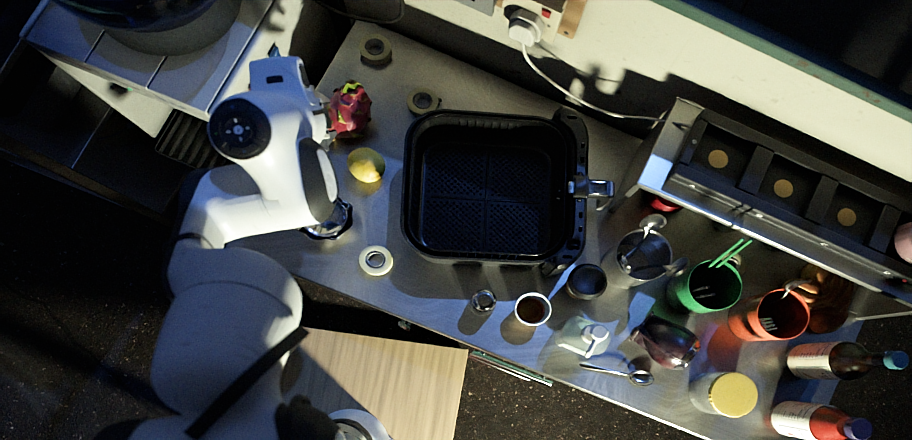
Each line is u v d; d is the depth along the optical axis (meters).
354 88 1.045
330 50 1.263
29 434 1.799
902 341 2.166
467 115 1.044
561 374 1.150
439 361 1.248
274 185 0.732
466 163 1.153
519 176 1.149
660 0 0.811
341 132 1.086
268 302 0.576
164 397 0.524
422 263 1.132
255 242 1.098
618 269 1.072
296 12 1.061
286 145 0.718
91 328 1.840
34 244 1.837
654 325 1.124
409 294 1.126
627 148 1.197
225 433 0.533
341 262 1.115
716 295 1.171
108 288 1.854
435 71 1.160
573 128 1.047
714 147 0.990
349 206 1.091
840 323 1.187
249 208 0.752
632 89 1.064
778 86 0.902
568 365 1.152
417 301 1.126
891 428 2.138
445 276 1.136
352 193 1.126
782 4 2.201
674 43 0.898
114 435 0.530
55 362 1.822
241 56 0.993
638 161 1.093
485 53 1.136
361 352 1.230
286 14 1.034
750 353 1.198
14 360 1.808
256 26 0.997
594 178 1.184
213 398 0.521
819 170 0.988
